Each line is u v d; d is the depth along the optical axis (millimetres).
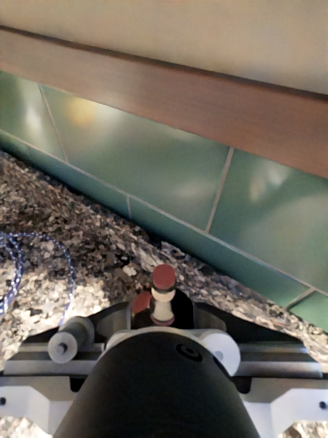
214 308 159
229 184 161
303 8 87
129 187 237
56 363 92
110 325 145
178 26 114
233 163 148
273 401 74
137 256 279
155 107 144
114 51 143
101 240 318
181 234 238
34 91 223
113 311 154
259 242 180
